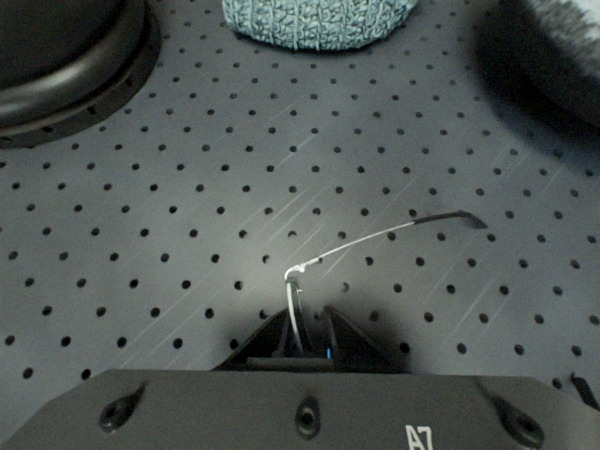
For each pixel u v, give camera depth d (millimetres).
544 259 129
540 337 117
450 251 131
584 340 117
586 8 99
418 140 152
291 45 166
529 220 136
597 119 122
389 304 122
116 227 135
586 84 107
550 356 115
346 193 141
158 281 126
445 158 148
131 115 159
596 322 121
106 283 126
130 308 122
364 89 165
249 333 118
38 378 113
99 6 125
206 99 163
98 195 141
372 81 170
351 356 97
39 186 143
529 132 156
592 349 116
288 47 177
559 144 151
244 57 174
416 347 116
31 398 110
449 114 159
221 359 115
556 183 143
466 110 160
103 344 117
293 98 163
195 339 118
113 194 141
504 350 116
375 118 158
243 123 157
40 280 126
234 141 152
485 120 157
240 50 177
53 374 113
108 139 153
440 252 130
